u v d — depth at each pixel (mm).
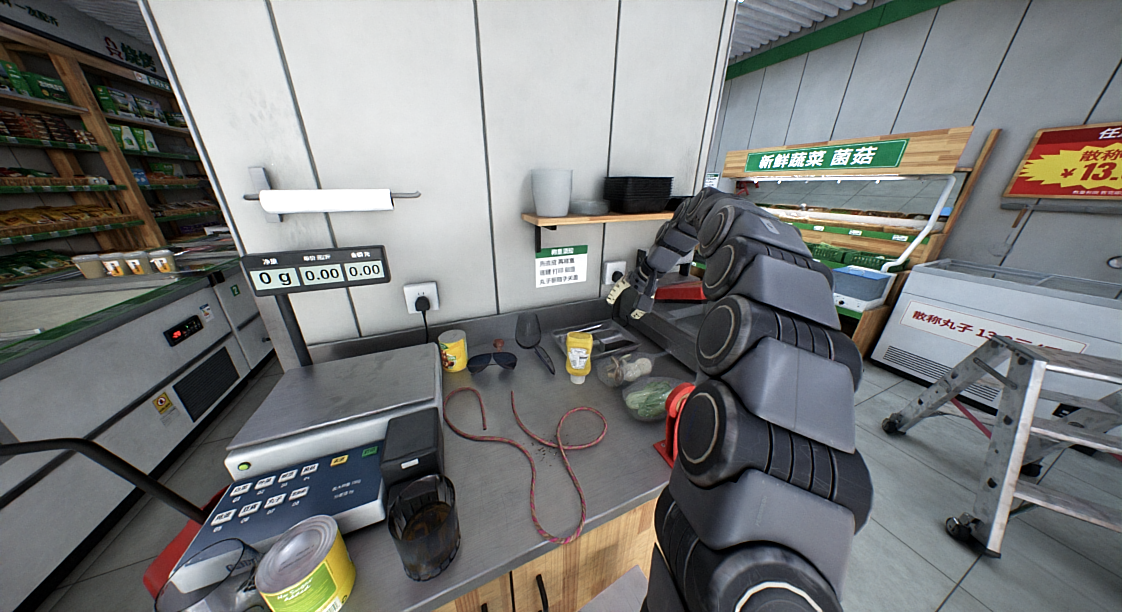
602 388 746
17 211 2477
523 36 722
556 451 570
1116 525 925
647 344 950
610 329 960
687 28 879
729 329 152
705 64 944
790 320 147
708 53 935
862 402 1825
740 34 2887
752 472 117
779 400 128
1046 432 999
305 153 637
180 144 4414
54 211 2680
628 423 638
